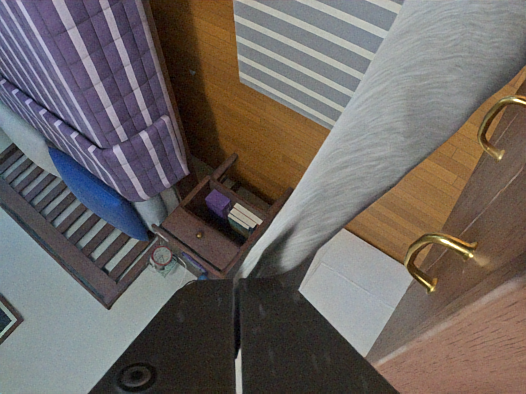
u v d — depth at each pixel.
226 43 1.534
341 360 0.082
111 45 1.193
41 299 2.175
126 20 1.172
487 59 0.131
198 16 1.511
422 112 0.123
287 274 0.136
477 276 0.269
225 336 0.089
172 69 1.945
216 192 2.146
